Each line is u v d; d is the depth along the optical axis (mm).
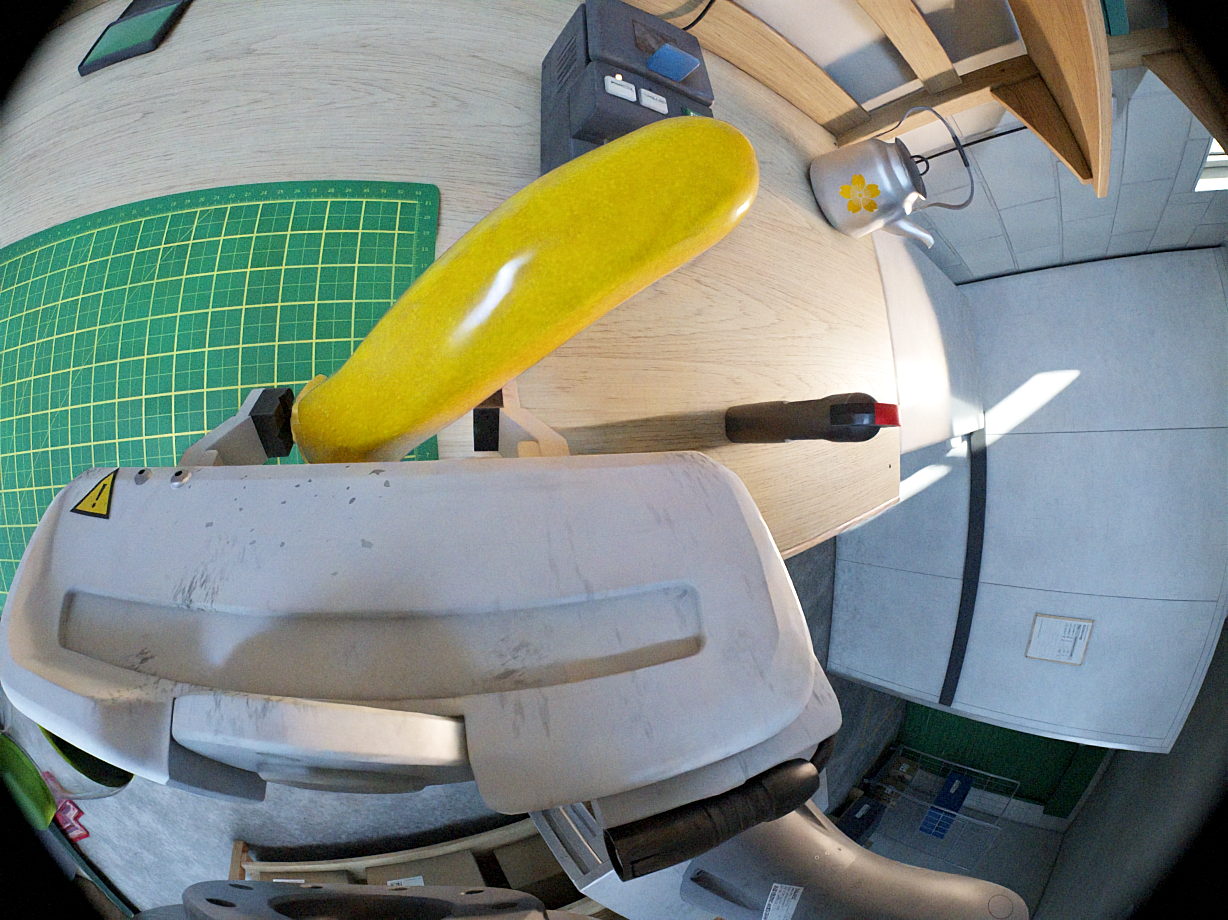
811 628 2022
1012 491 1281
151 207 126
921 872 200
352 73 198
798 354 457
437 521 75
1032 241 871
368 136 215
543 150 275
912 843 2155
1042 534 1142
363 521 70
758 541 89
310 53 174
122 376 129
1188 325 453
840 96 476
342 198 208
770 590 78
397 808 892
